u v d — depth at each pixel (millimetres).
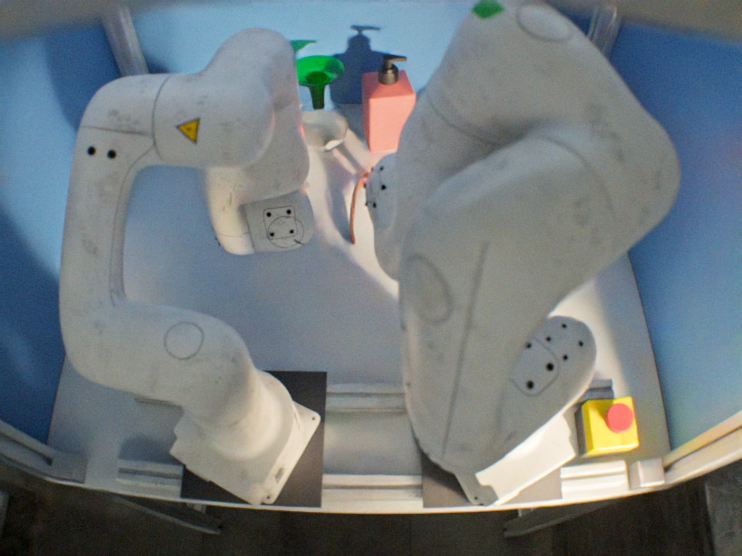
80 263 402
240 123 381
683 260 645
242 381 432
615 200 227
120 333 402
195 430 569
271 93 427
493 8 259
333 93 993
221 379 406
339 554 1364
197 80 386
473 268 214
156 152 401
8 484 1250
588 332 407
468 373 252
